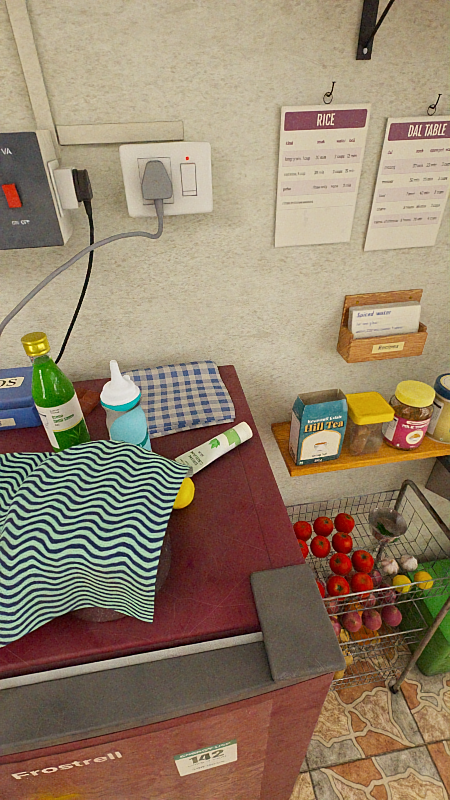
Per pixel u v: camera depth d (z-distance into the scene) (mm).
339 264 771
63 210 581
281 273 763
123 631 394
